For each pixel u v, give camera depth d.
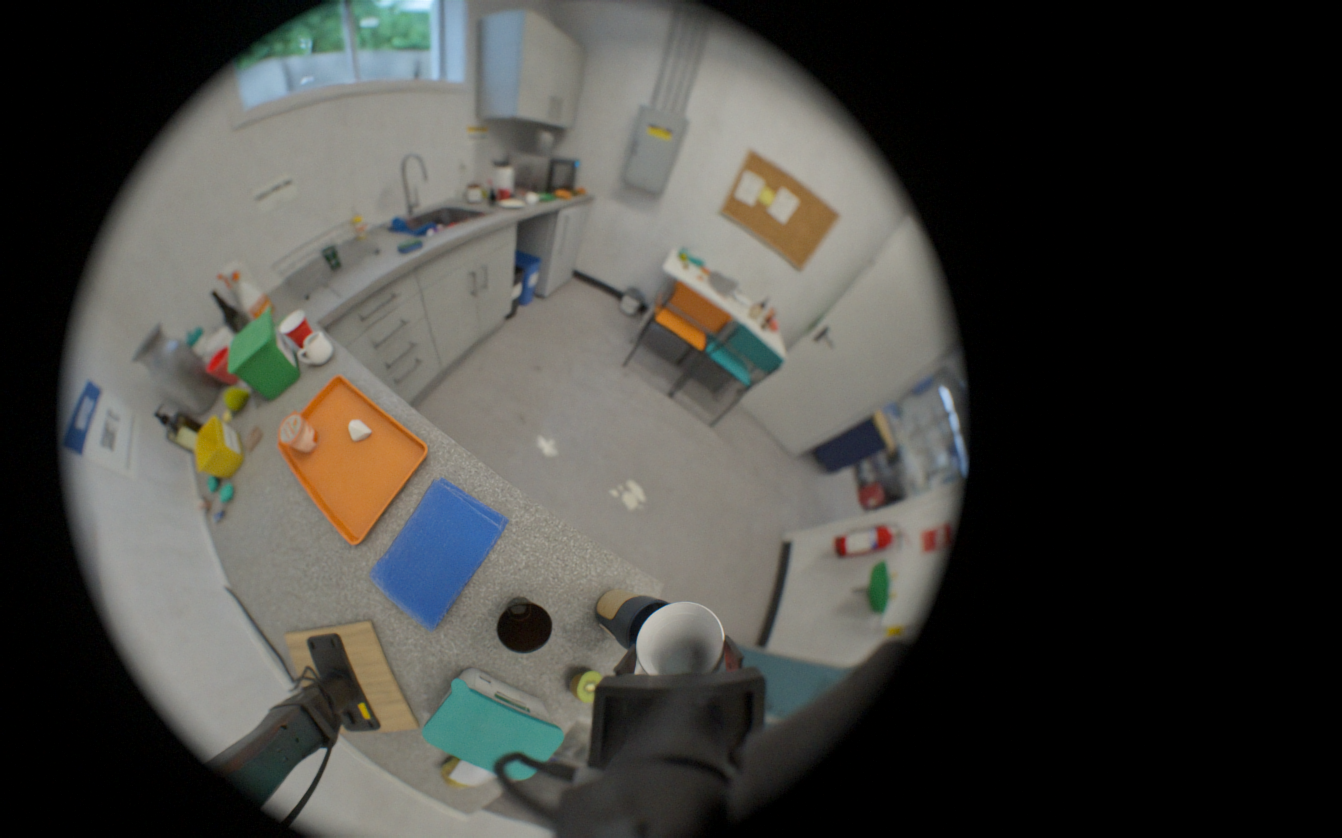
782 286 1.023
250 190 0.350
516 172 1.257
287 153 0.361
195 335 0.376
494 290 1.394
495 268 1.259
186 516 0.237
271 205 0.468
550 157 1.091
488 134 0.974
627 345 1.873
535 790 0.186
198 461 0.271
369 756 0.142
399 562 0.312
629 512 1.257
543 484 1.315
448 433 1.422
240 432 0.400
